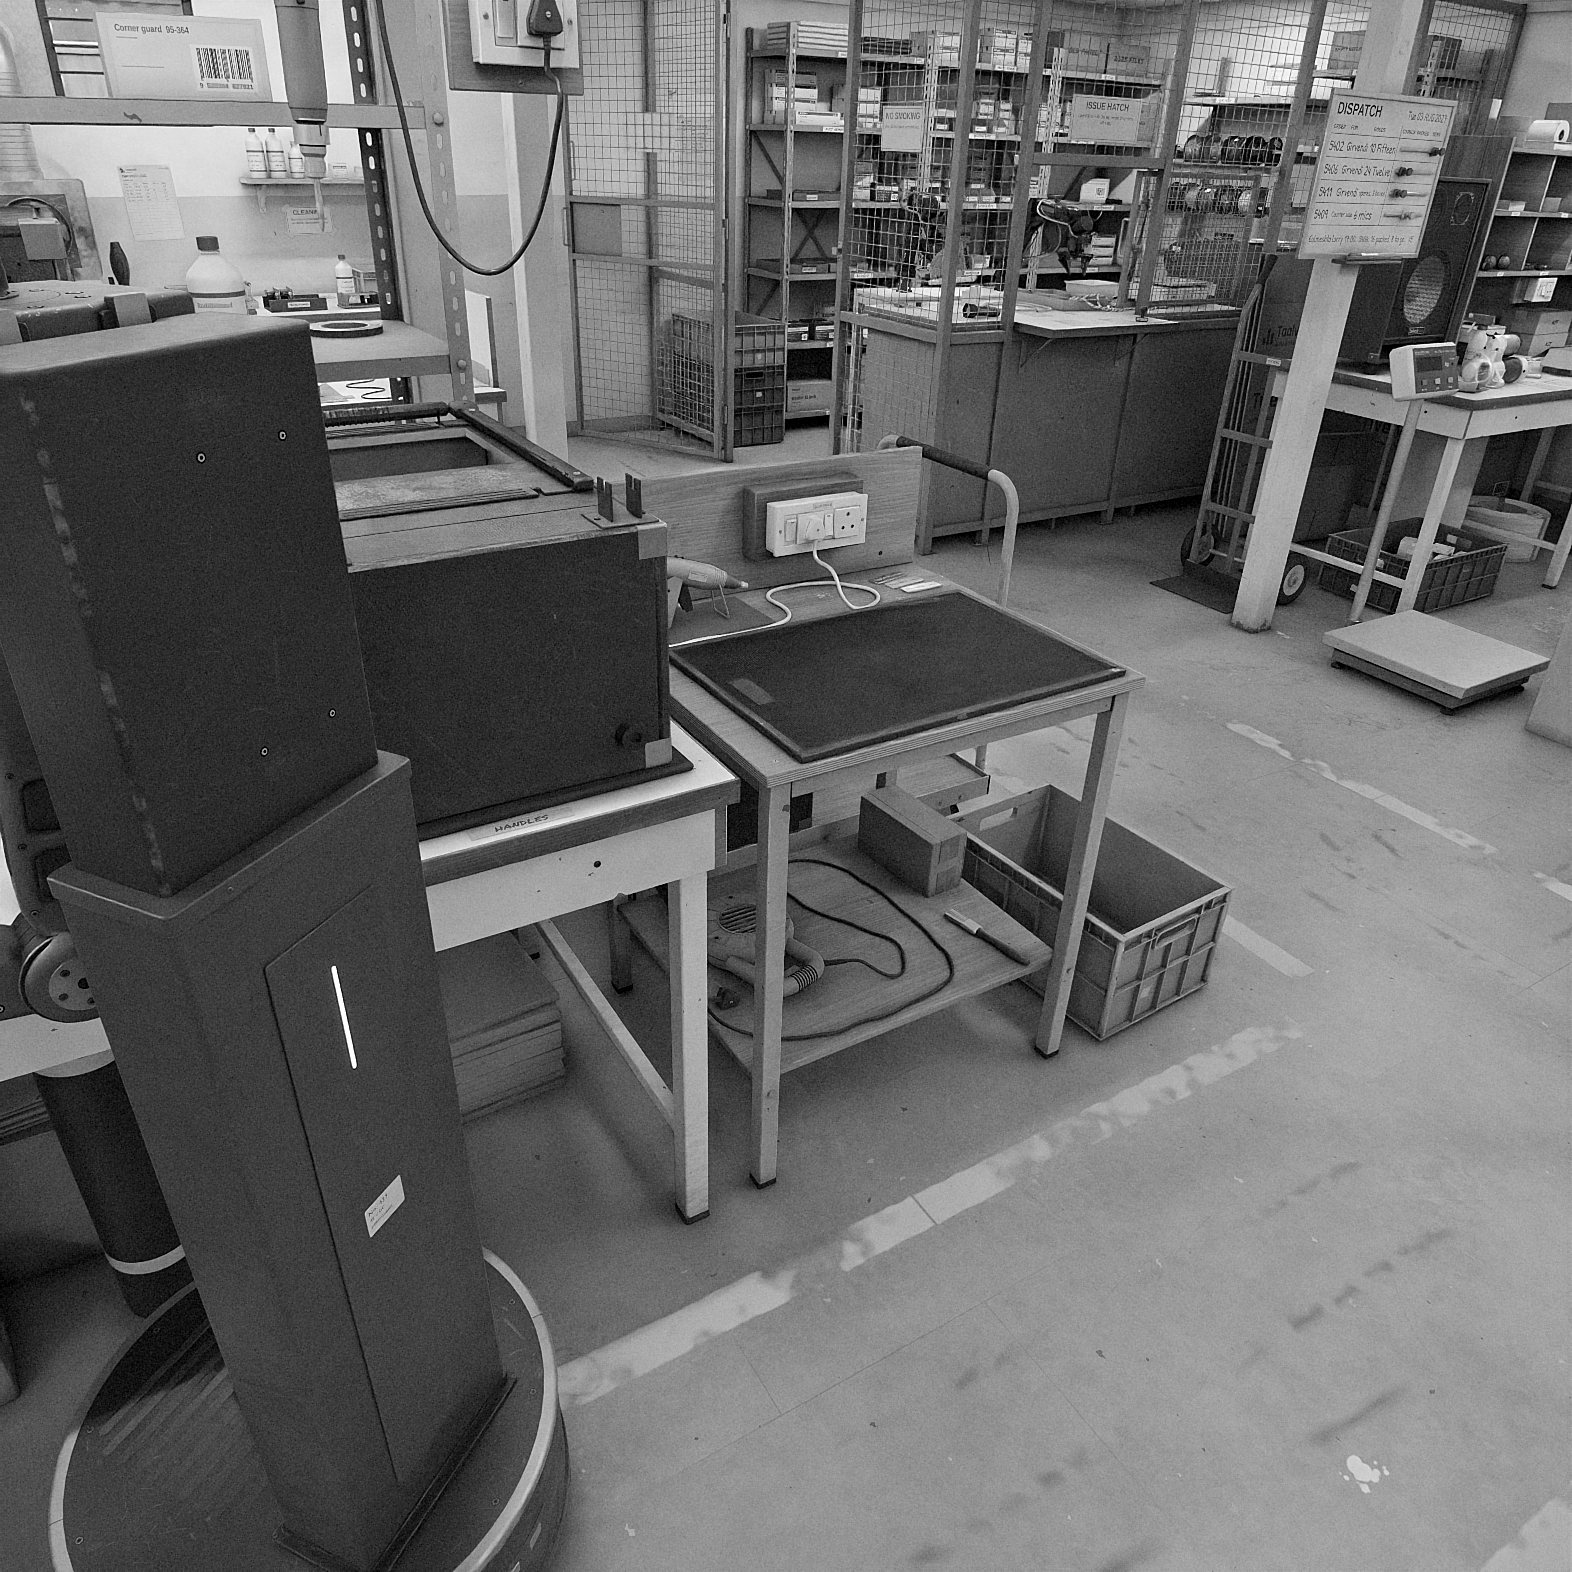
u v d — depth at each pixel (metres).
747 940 1.977
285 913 0.792
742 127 6.128
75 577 0.609
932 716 1.584
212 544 0.685
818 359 6.890
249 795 0.757
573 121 5.680
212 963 0.739
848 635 1.864
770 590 2.020
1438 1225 1.817
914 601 1.983
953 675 1.708
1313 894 2.636
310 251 5.341
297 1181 0.866
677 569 1.816
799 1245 1.756
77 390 0.584
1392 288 3.876
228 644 0.713
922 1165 1.902
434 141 1.679
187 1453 1.200
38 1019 1.086
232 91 1.671
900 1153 1.924
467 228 5.650
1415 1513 1.421
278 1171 0.843
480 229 5.683
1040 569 4.619
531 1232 1.762
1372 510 5.133
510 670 1.231
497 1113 1.975
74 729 0.669
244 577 0.714
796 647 1.788
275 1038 0.810
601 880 1.368
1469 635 3.809
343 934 0.852
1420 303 3.986
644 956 2.367
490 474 1.412
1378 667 3.679
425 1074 0.998
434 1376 1.123
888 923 2.130
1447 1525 1.408
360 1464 1.034
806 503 1.913
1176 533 5.123
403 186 2.078
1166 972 2.219
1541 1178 1.907
